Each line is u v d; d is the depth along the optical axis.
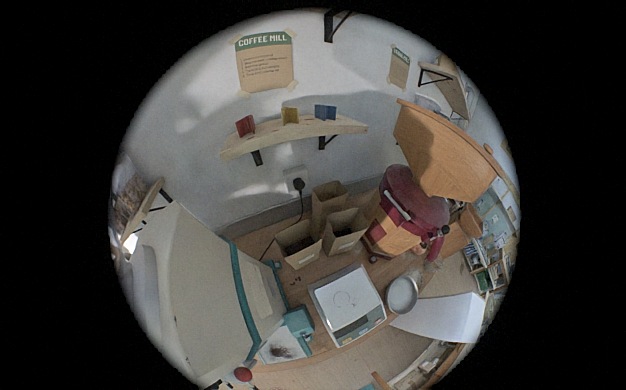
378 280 0.431
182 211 0.092
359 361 0.587
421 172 0.211
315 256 0.424
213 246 0.143
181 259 0.071
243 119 0.156
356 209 0.369
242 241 0.534
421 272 0.422
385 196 0.285
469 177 0.082
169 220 0.077
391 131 0.407
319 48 0.101
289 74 0.153
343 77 0.187
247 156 0.293
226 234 0.486
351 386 0.355
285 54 0.102
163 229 0.069
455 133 0.075
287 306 0.355
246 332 0.107
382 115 0.326
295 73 0.155
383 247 0.404
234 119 0.194
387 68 0.151
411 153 0.198
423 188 0.248
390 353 0.574
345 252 0.511
